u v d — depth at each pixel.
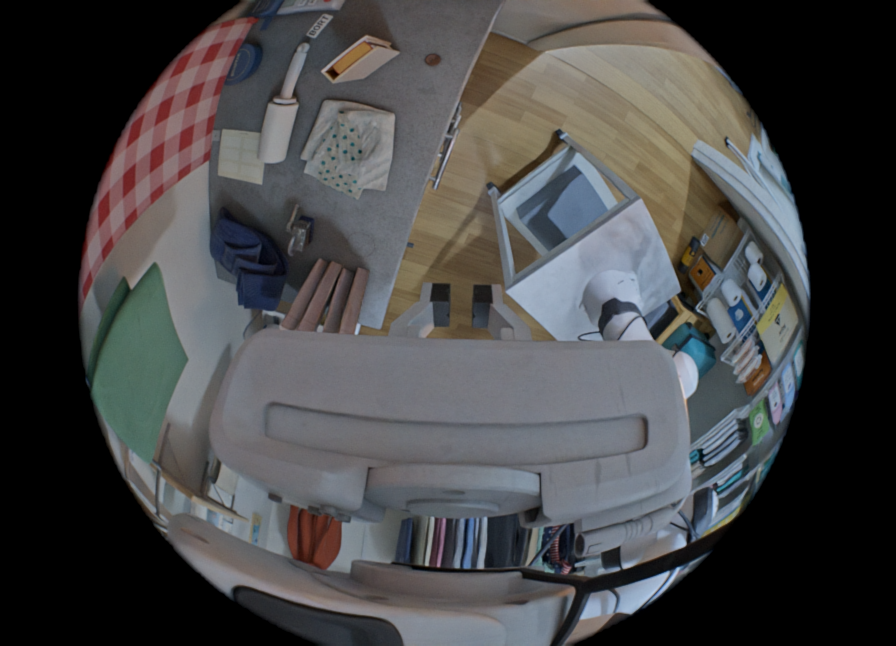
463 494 0.076
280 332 0.130
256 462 0.075
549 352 0.119
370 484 0.081
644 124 1.007
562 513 0.074
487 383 0.110
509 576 0.052
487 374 0.113
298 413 0.103
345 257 0.595
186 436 0.536
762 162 0.713
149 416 0.227
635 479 0.076
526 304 0.827
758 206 0.587
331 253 0.589
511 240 1.521
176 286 0.465
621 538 0.069
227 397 0.096
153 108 0.102
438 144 0.440
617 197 1.294
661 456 0.080
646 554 0.216
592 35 0.377
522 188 1.113
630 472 0.078
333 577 0.057
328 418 0.102
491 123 1.136
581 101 1.007
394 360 0.118
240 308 0.856
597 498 0.075
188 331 0.549
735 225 1.057
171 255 0.420
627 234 0.654
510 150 1.213
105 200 0.089
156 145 0.152
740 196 0.721
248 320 0.946
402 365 0.117
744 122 0.660
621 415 0.096
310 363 0.117
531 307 0.833
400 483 0.074
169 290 0.439
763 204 0.542
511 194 1.141
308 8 0.230
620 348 0.119
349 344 0.124
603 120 1.047
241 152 0.434
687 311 1.240
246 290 0.558
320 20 0.273
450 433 0.099
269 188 0.491
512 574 0.053
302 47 0.294
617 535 0.070
